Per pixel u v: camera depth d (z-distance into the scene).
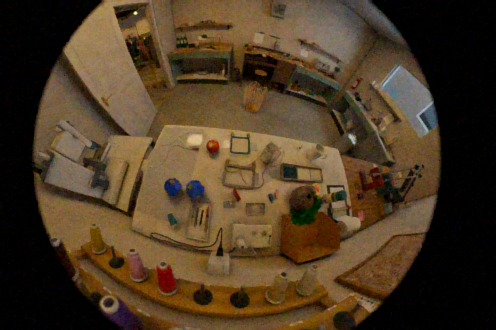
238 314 0.089
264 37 1.720
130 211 0.633
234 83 2.608
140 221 0.428
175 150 0.635
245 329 0.063
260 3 1.020
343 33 1.013
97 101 0.606
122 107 1.010
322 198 0.543
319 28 1.176
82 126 0.543
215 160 0.632
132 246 0.255
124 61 0.785
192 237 0.438
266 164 0.650
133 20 1.809
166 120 1.873
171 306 0.082
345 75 1.922
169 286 0.107
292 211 0.520
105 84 0.635
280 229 0.492
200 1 0.972
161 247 0.352
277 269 0.293
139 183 1.130
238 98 2.301
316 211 0.536
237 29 1.607
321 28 1.157
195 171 0.592
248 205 0.536
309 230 0.486
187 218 0.480
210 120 1.936
